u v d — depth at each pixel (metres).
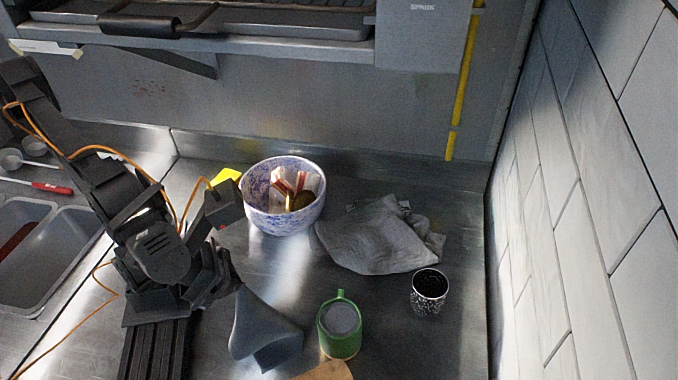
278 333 0.798
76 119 1.312
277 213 1.054
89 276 1.003
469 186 1.144
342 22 0.550
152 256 0.526
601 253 0.436
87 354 0.862
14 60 0.743
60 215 1.160
